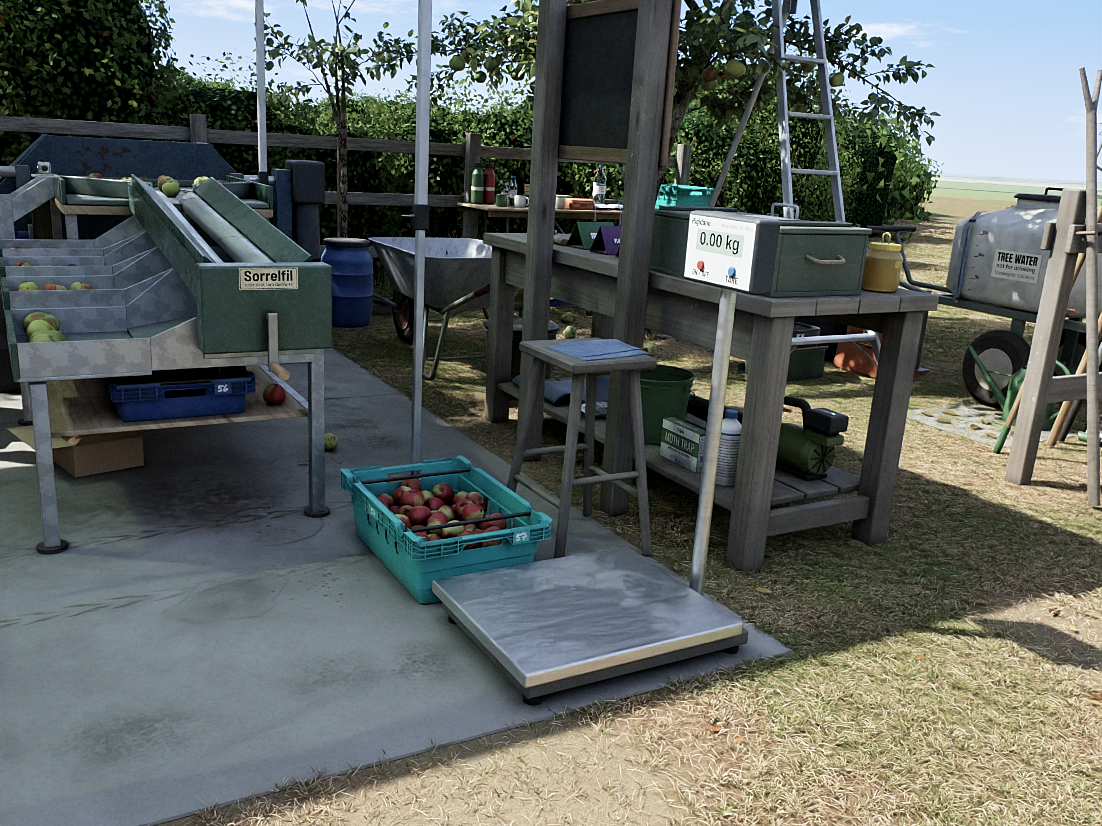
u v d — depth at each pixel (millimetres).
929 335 6991
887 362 2948
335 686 2121
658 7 2775
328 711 2028
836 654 2390
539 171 3404
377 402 4401
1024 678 2329
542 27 3297
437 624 2419
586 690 2165
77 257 3484
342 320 6010
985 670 2347
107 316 3059
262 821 1683
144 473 3335
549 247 3501
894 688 2244
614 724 2053
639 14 2818
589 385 2990
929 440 4309
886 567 2916
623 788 1849
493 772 1873
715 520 3202
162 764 1828
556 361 2694
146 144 4824
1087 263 3467
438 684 2153
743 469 2779
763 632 2480
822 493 3028
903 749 2015
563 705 2101
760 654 2369
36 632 2268
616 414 3110
